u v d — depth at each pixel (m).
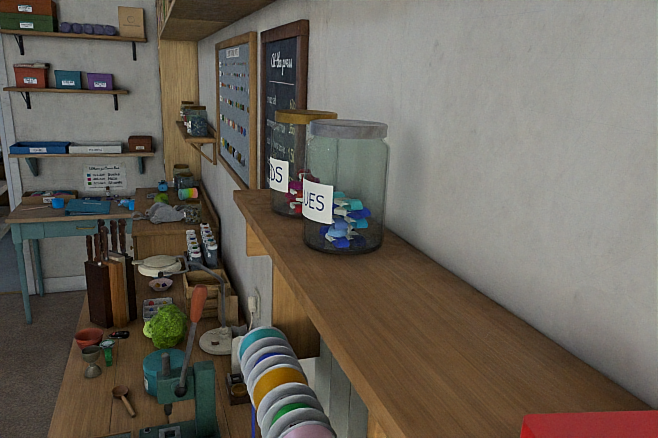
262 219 0.724
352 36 0.802
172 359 1.501
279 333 0.951
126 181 3.878
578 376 0.366
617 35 0.351
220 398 1.470
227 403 1.449
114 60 3.621
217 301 1.944
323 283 0.510
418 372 0.363
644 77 0.334
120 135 3.774
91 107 3.658
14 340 3.224
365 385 0.352
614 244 0.362
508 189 0.468
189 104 3.328
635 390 0.353
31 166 3.502
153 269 1.560
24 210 3.389
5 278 4.140
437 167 0.583
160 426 1.318
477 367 0.372
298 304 0.974
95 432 1.312
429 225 0.607
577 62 0.385
